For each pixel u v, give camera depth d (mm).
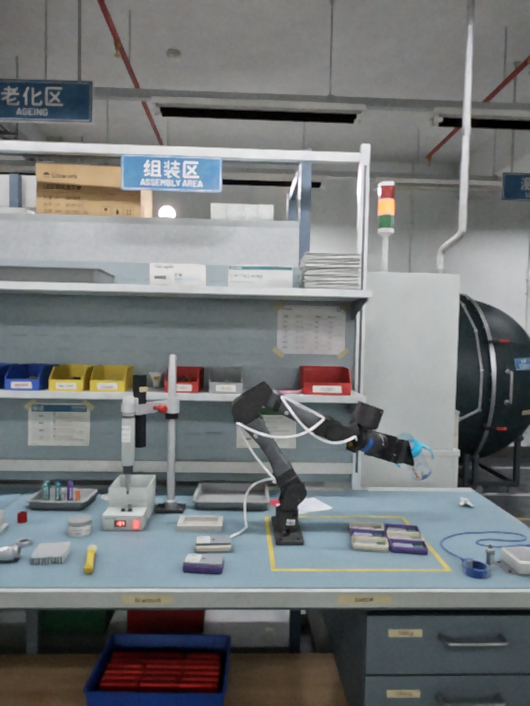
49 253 1829
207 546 1247
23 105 2386
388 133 4794
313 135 4878
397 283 1890
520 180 3570
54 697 1549
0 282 1495
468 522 1491
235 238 1852
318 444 1797
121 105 4318
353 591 1081
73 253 1833
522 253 5670
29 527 1386
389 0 2906
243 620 2112
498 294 5680
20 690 1576
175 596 1066
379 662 1149
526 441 5765
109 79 3878
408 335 1900
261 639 1982
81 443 1762
